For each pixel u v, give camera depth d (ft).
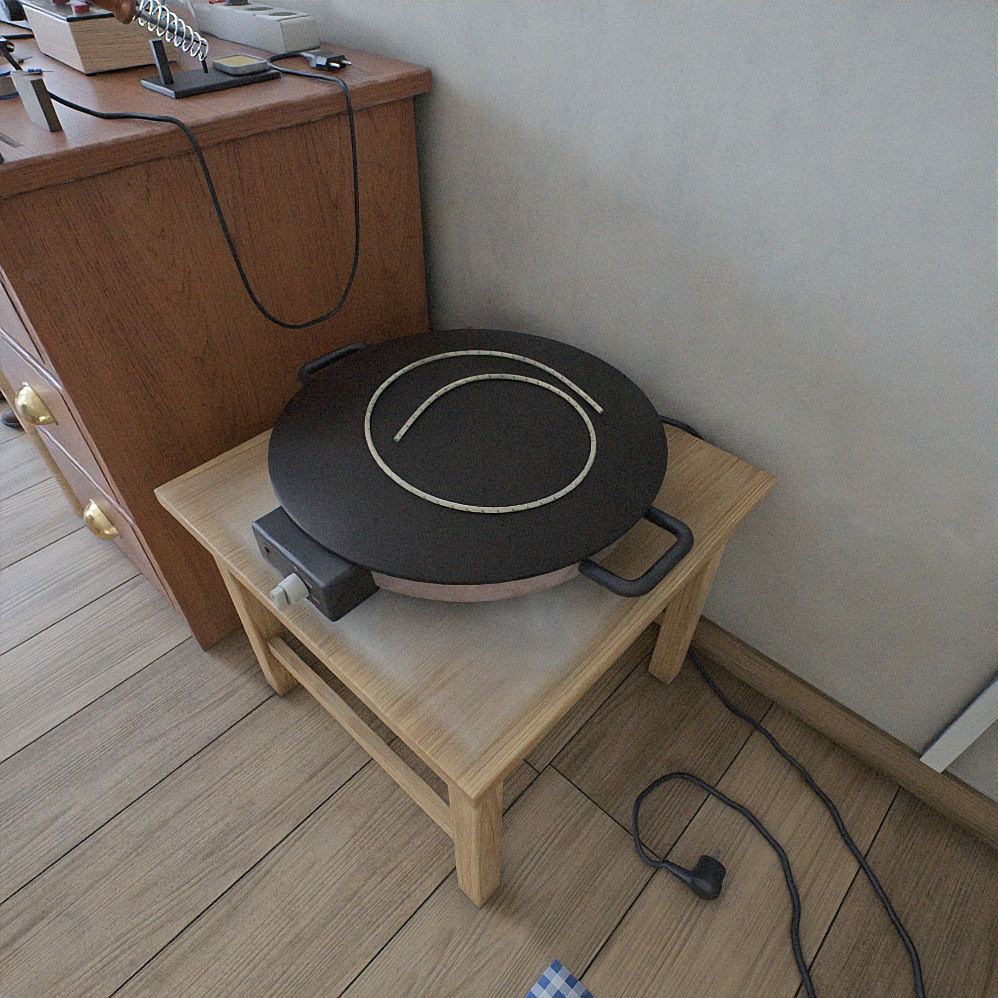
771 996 2.570
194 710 3.404
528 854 2.927
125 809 3.059
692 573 2.315
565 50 2.467
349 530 2.014
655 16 2.194
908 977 2.616
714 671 3.582
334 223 2.972
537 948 2.677
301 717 3.380
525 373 2.462
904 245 2.037
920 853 2.938
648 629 3.772
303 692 3.480
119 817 3.027
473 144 2.988
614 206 2.655
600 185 2.651
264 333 2.978
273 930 2.716
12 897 2.795
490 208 3.112
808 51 1.956
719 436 2.874
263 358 3.037
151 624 3.778
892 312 2.156
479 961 2.644
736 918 2.757
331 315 3.059
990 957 2.665
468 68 2.800
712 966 2.638
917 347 2.158
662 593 2.218
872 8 1.808
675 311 2.709
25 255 2.179
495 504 2.029
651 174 2.480
